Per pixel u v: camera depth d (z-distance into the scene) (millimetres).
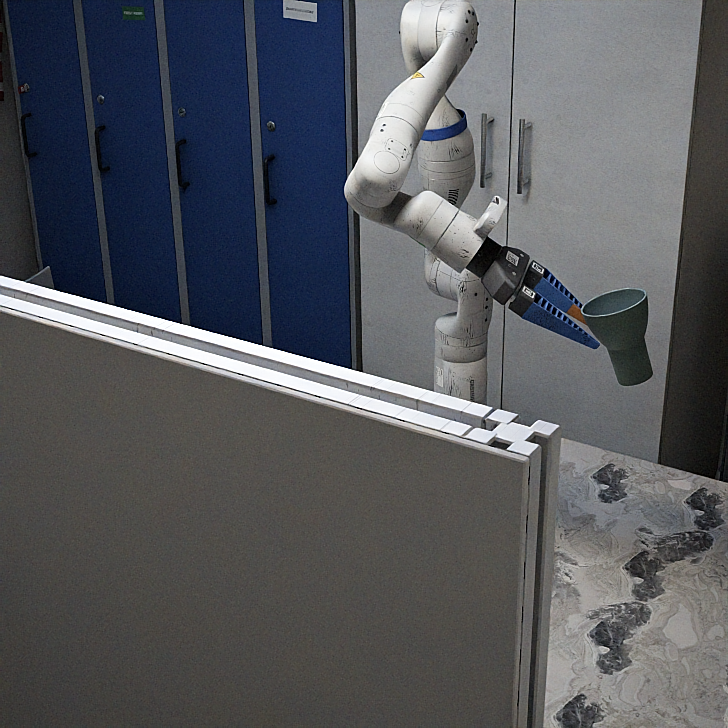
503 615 683
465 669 715
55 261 3872
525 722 730
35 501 888
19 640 973
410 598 718
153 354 761
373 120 2959
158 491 807
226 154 3319
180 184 3404
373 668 758
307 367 740
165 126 3404
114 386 792
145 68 3363
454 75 1838
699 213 2712
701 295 2866
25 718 1014
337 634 764
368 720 779
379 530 711
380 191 1691
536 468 651
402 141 1727
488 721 721
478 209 2891
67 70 3530
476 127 2812
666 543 1908
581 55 2607
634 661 1660
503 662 697
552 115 2696
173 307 3655
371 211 1735
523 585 676
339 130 3085
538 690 736
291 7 3025
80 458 840
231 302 3516
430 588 706
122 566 860
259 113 3206
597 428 2936
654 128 2579
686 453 3066
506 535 661
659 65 2523
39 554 911
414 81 1784
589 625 1731
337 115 3071
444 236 1702
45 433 851
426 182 1996
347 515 720
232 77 3209
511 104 2745
